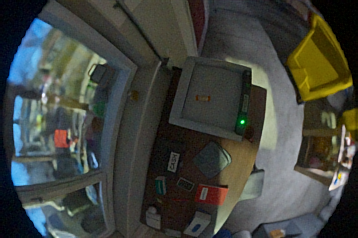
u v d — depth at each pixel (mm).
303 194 724
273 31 1124
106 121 474
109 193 459
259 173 810
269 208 961
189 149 669
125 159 472
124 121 489
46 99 669
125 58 400
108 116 472
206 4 1053
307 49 412
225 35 1402
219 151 610
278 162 1053
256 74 1243
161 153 647
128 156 468
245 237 808
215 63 445
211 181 613
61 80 3760
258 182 799
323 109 732
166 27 455
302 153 908
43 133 2051
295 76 864
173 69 595
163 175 632
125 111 493
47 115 2255
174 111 472
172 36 553
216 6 1494
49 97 718
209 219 531
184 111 492
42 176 1385
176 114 468
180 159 616
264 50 1205
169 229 633
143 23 302
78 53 3232
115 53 337
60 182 199
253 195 791
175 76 736
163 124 726
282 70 1107
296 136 987
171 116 475
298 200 745
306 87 706
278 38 1098
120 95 461
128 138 475
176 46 654
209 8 1304
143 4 238
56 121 2836
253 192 797
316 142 630
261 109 570
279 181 999
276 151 1084
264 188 1064
